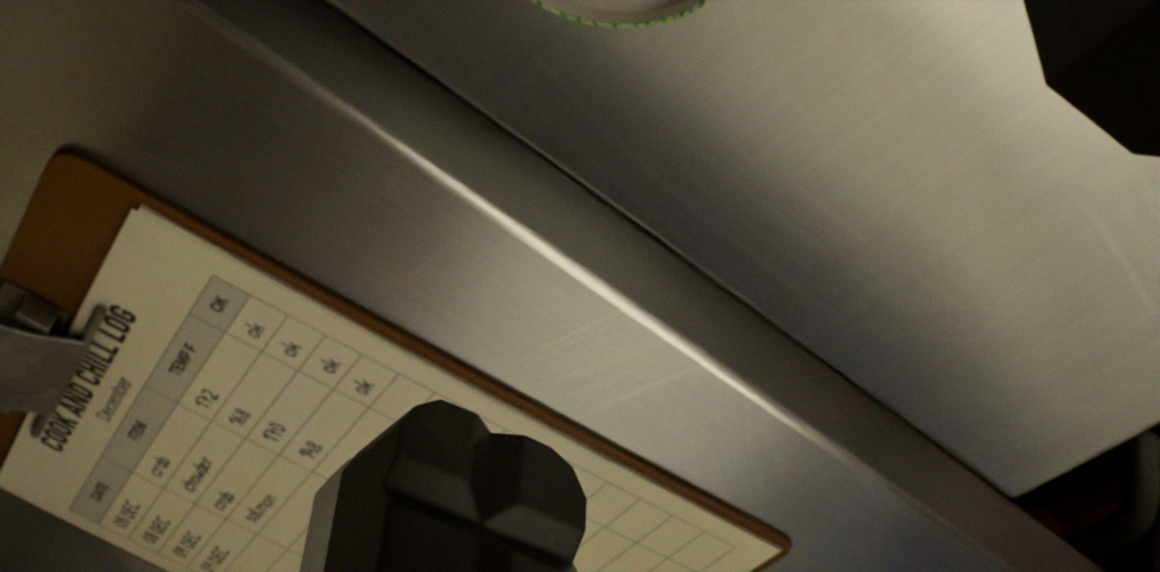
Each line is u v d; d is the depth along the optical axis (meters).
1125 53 0.059
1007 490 0.519
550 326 0.491
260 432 0.553
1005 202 0.421
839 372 1.470
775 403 0.506
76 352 0.528
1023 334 0.460
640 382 0.505
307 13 0.444
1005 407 0.486
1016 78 0.389
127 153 0.461
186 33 0.421
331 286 0.493
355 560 0.104
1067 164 0.407
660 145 0.427
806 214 0.437
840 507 0.540
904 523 0.542
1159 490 1.438
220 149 0.454
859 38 0.388
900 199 0.427
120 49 0.429
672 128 0.421
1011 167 0.411
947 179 0.419
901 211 0.430
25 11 0.423
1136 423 0.482
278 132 0.445
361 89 0.443
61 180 0.471
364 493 0.108
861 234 0.440
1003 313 0.454
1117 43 0.058
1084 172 0.408
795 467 0.527
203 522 0.608
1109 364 0.463
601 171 0.438
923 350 0.472
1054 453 0.500
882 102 0.402
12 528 0.652
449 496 0.108
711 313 0.506
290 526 0.598
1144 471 1.447
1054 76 0.060
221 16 0.419
